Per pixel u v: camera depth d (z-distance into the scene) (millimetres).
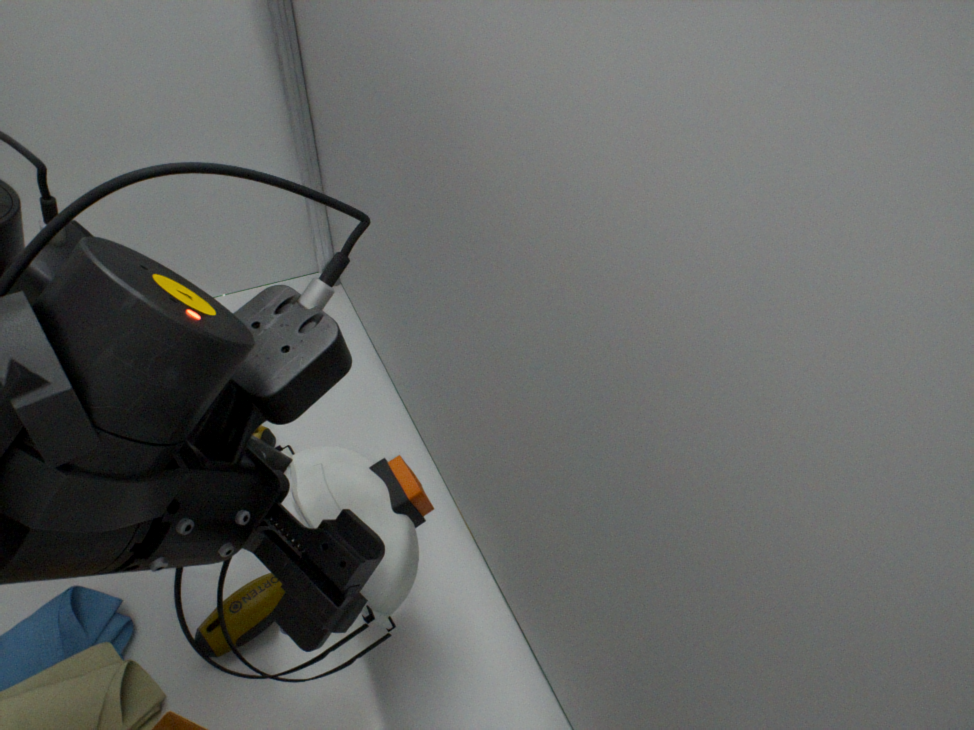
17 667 473
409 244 501
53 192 667
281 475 297
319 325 277
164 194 716
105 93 631
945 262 135
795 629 213
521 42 264
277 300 285
